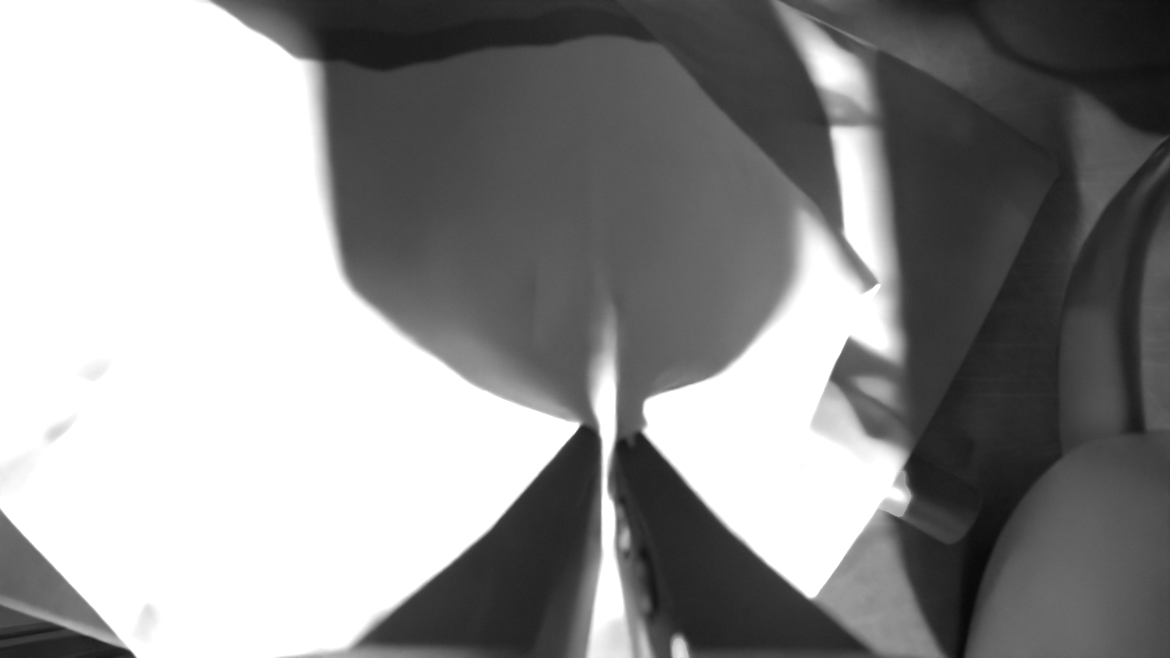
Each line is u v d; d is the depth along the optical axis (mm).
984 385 167
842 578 159
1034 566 126
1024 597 126
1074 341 141
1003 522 160
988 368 168
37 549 167
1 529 168
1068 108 182
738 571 81
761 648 70
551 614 79
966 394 167
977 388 167
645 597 88
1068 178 178
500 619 75
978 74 185
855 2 191
